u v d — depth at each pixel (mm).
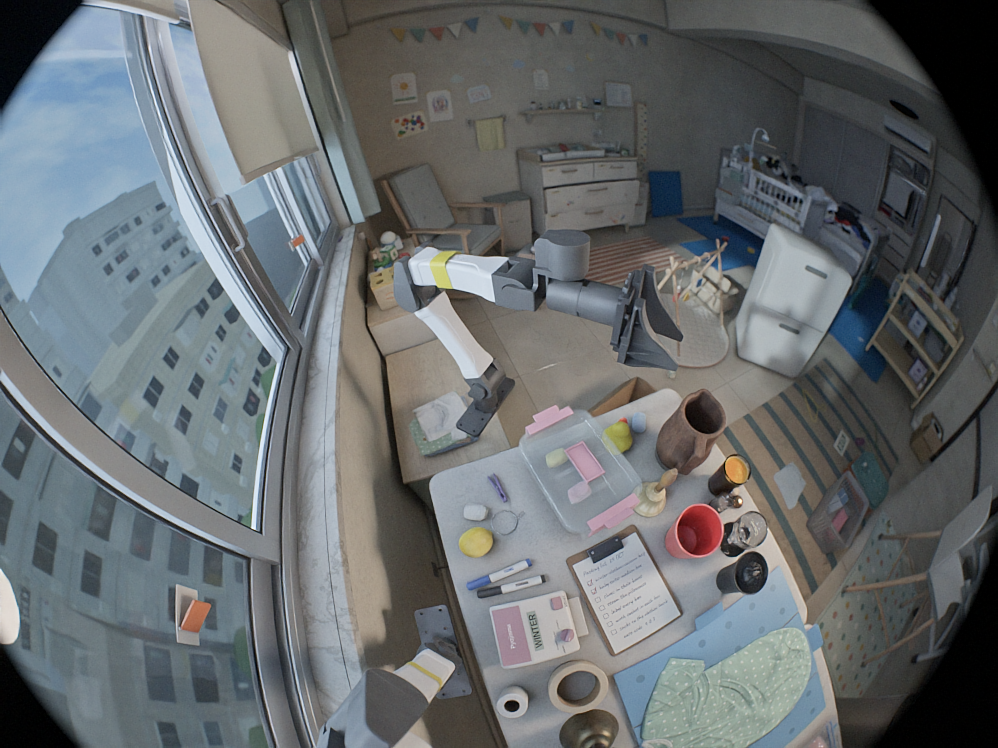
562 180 2372
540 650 383
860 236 1375
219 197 441
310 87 960
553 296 424
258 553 372
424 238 2270
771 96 1922
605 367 1801
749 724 161
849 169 1679
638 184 2463
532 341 2046
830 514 828
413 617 673
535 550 567
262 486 467
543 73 1943
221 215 483
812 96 1480
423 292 604
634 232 2964
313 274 1142
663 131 2506
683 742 201
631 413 737
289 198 962
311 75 909
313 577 432
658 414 718
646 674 341
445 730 431
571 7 1360
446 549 597
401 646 526
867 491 679
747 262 2364
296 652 312
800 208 2014
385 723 113
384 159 2283
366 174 1470
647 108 2282
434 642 391
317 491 550
